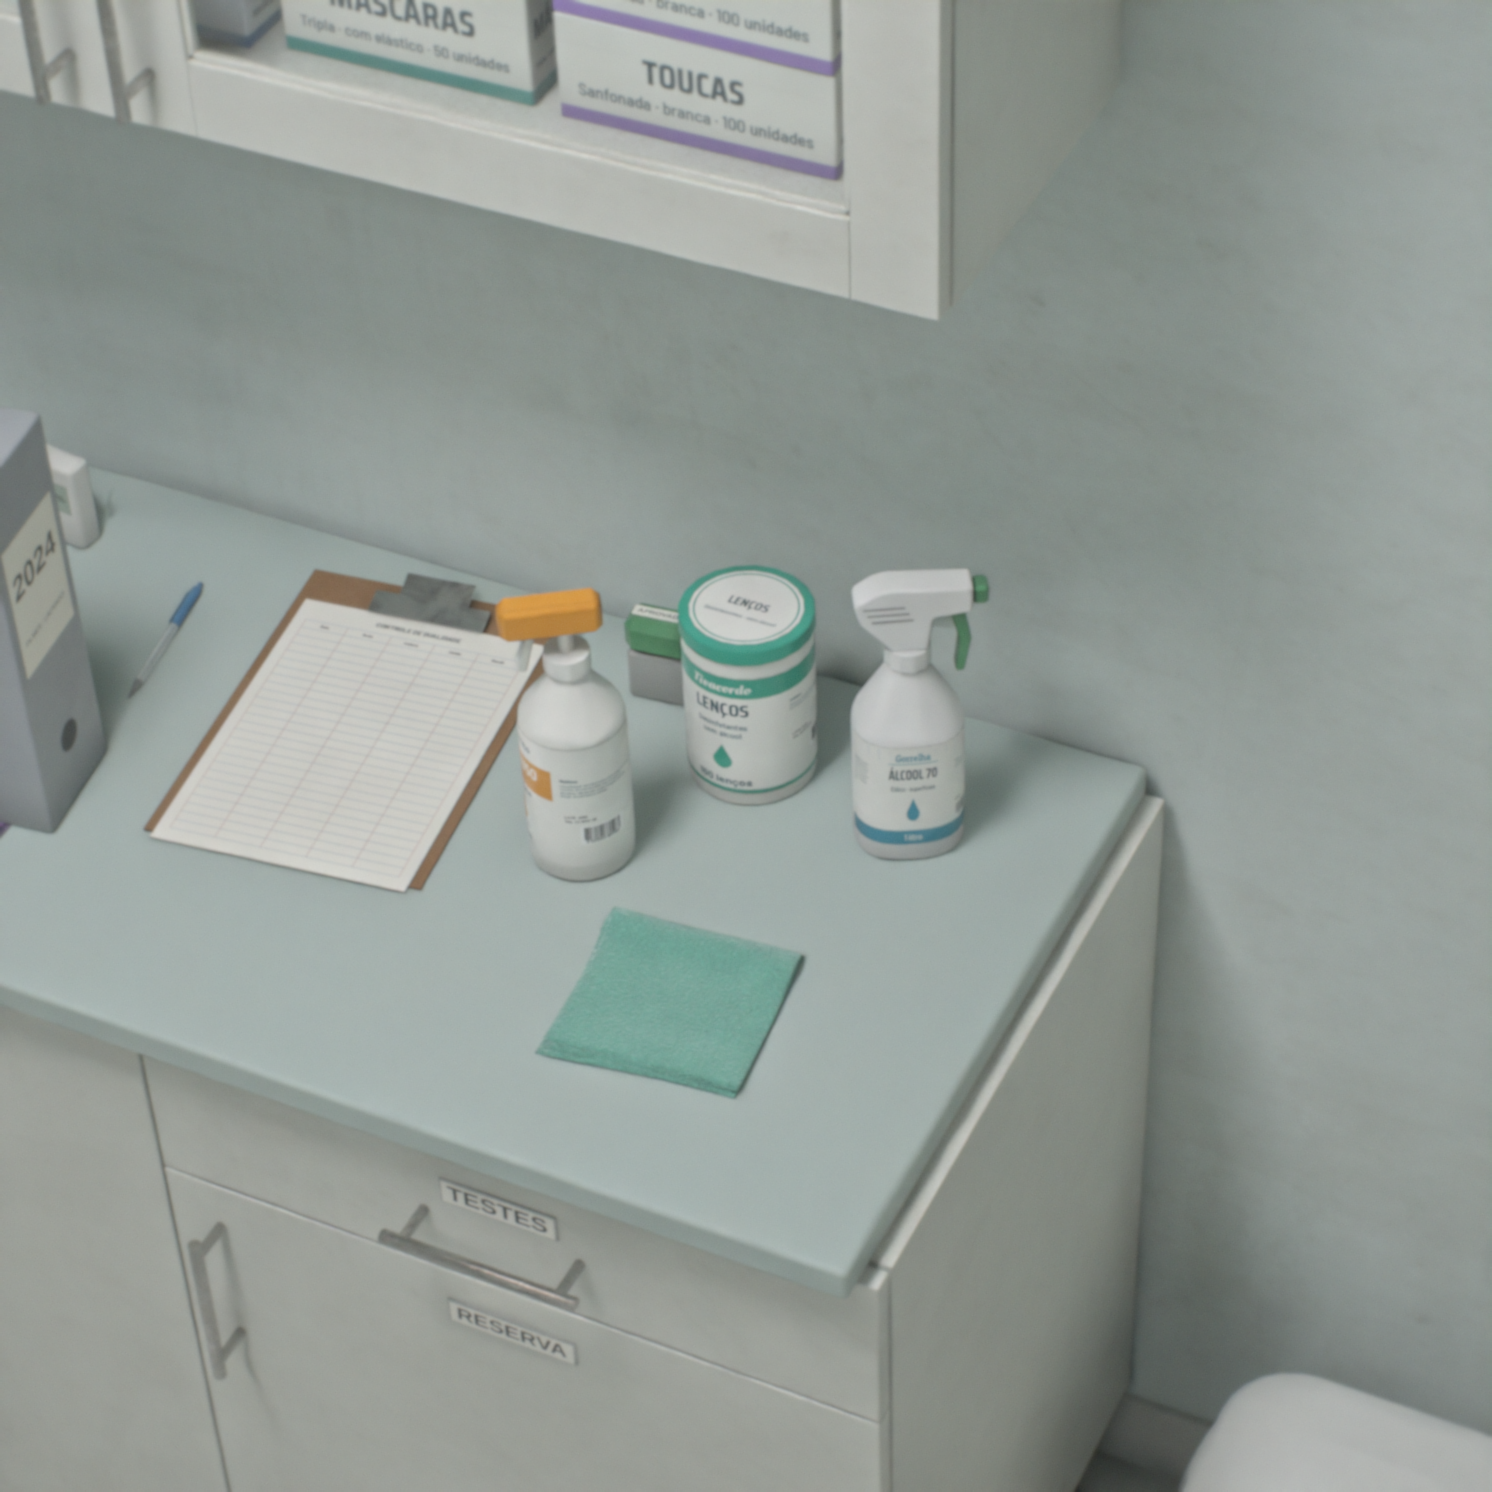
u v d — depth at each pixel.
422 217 2.888
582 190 2.384
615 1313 2.722
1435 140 2.439
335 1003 2.738
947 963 2.747
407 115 2.411
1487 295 2.497
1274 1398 3.107
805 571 2.946
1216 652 2.807
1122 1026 2.994
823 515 2.899
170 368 3.127
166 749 2.953
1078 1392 3.220
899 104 2.228
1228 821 2.913
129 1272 2.993
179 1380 3.066
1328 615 2.735
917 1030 2.698
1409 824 2.830
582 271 2.849
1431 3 2.376
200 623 3.067
